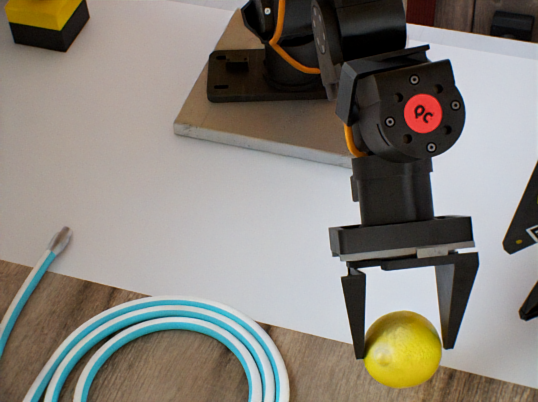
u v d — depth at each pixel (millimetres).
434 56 1195
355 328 823
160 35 1250
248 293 983
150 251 1025
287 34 1058
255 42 1203
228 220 1046
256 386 896
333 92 827
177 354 941
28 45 1249
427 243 787
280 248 1018
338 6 778
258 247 1020
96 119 1157
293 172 1085
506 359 918
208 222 1046
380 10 782
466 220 788
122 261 1019
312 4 809
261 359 919
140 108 1165
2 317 981
